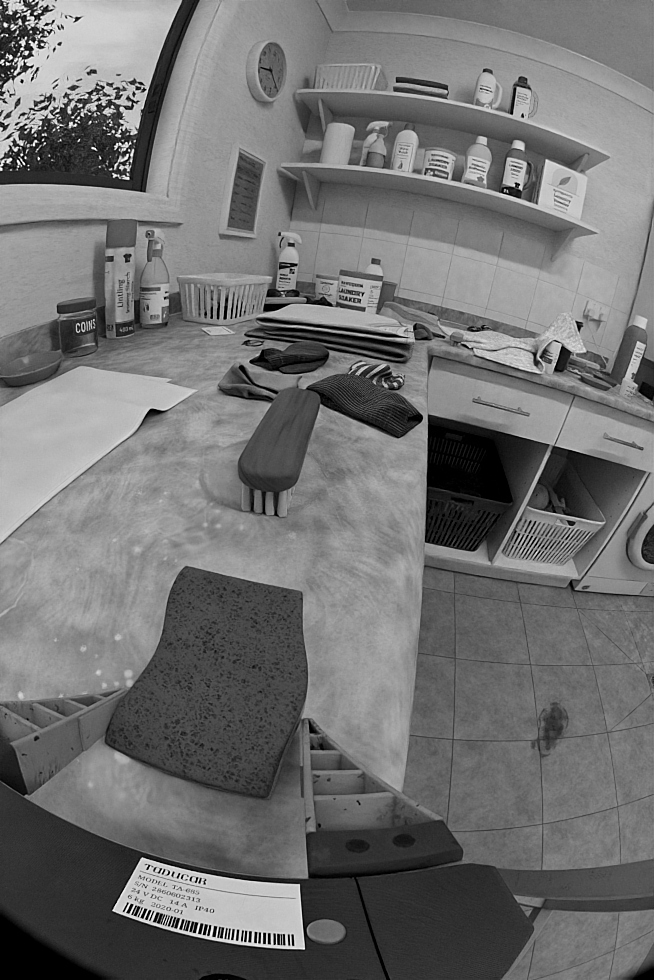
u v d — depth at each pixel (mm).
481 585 1328
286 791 89
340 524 243
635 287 1204
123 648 125
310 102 959
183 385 407
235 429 333
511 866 359
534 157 1048
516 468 1262
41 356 394
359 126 1109
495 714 825
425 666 978
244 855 58
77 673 102
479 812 533
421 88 826
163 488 237
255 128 809
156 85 422
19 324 368
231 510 234
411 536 245
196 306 708
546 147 950
